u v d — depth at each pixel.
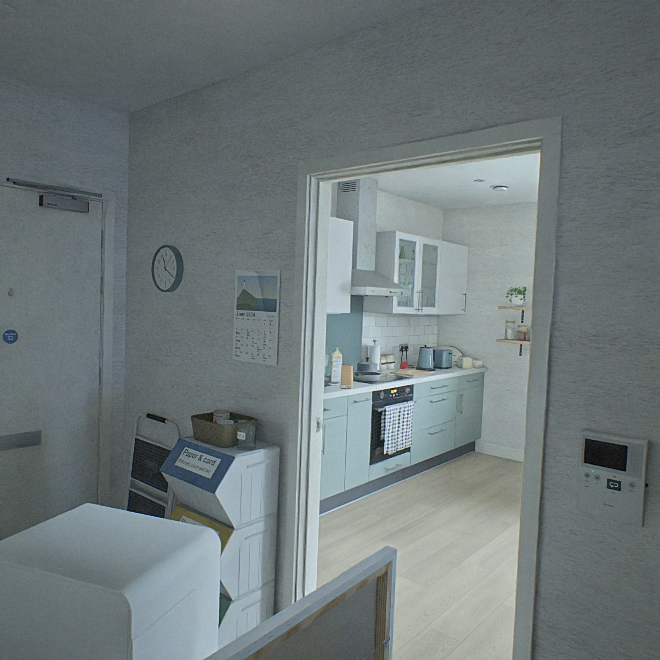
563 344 1.624
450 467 5.199
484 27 1.769
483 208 5.715
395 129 1.995
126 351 3.232
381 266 4.862
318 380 2.374
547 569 1.663
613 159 1.530
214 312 2.691
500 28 1.735
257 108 2.470
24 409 2.839
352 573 1.267
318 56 2.230
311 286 2.303
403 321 5.525
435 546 3.493
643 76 1.479
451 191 5.030
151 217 3.040
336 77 2.171
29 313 2.829
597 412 1.566
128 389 3.223
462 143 1.805
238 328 2.561
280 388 2.399
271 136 2.414
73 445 3.046
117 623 1.231
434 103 1.890
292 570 2.341
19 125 2.738
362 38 2.086
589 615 1.587
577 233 1.594
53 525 1.552
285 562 2.368
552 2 1.631
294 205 2.329
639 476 1.471
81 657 1.270
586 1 1.570
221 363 2.661
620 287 1.523
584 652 1.597
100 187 3.072
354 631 1.326
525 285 5.441
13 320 2.773
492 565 3.266
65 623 1.283
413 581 3.043
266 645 1.030
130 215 3.183
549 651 1.662
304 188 2.266
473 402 5.567
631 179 1.502
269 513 2.356
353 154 2.098
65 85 2.783
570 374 1.612
